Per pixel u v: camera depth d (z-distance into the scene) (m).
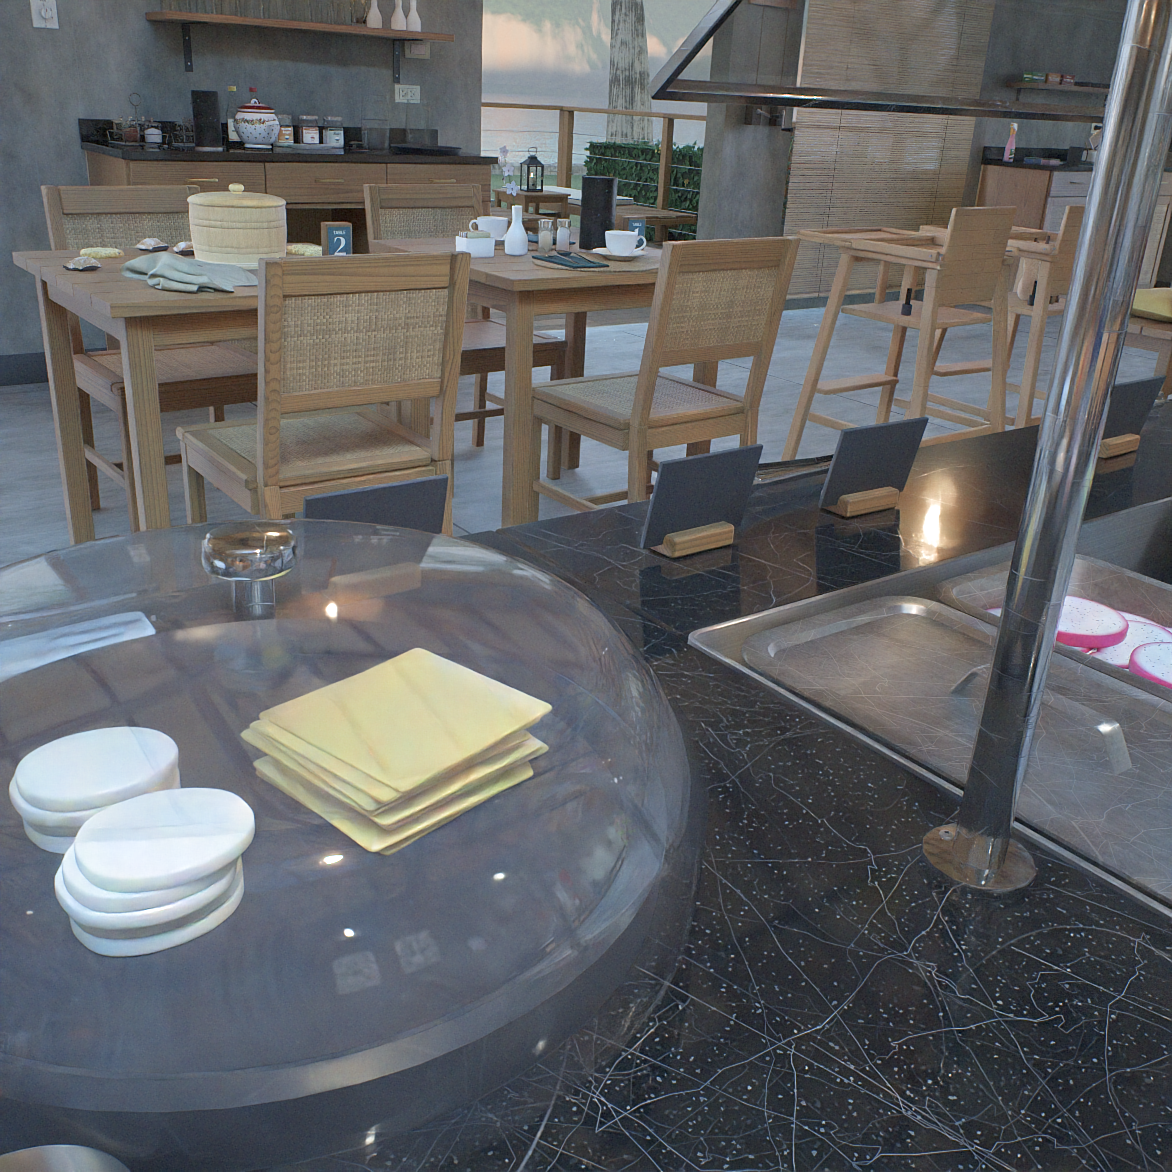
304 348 2.143
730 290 2.741
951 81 6.982
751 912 0.469
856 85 6.543
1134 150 0.383
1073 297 0.409
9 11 4.132
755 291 2.795
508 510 3.027
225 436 2.489
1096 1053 0.408
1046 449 0.428
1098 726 0.601
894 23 6.550
